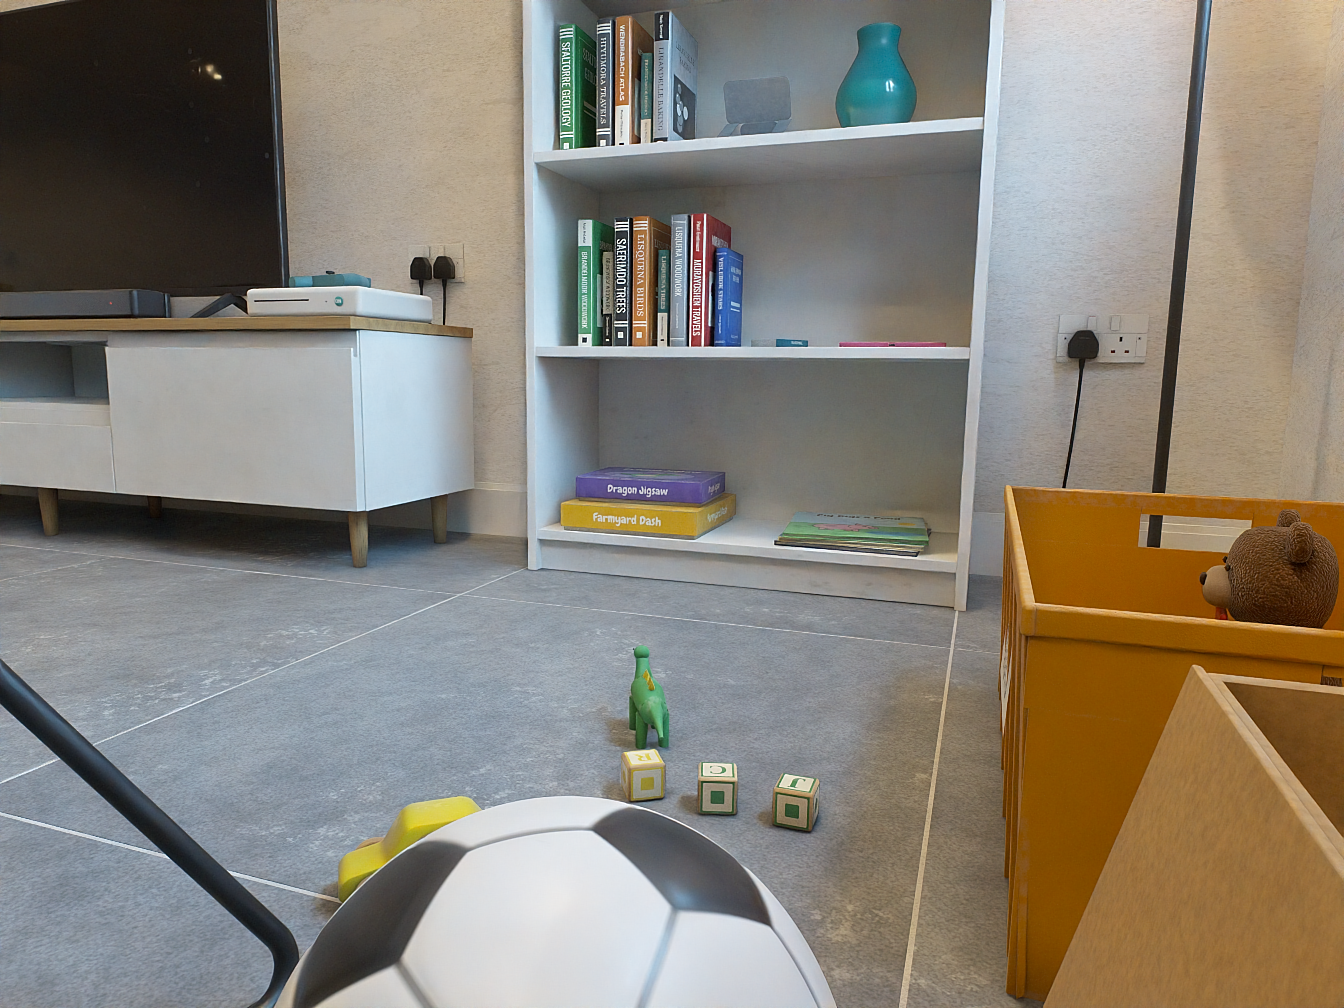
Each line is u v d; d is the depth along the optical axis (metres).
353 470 1.611
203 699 1.025
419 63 2.003
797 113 1.716
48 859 0.687
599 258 1.693
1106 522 1.027
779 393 1.801
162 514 2.309
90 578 1.601
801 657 1.206
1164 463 1.308
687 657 1.199
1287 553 0.806
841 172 1.652
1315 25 1.448
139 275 1.997
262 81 1.817
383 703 1.019
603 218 1.878
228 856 0.695
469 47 1.956
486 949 0.266
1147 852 0.278
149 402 1.755
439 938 0.273
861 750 0.908
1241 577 0.839
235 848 0.707
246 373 1.663
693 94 1.694
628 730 0.951
